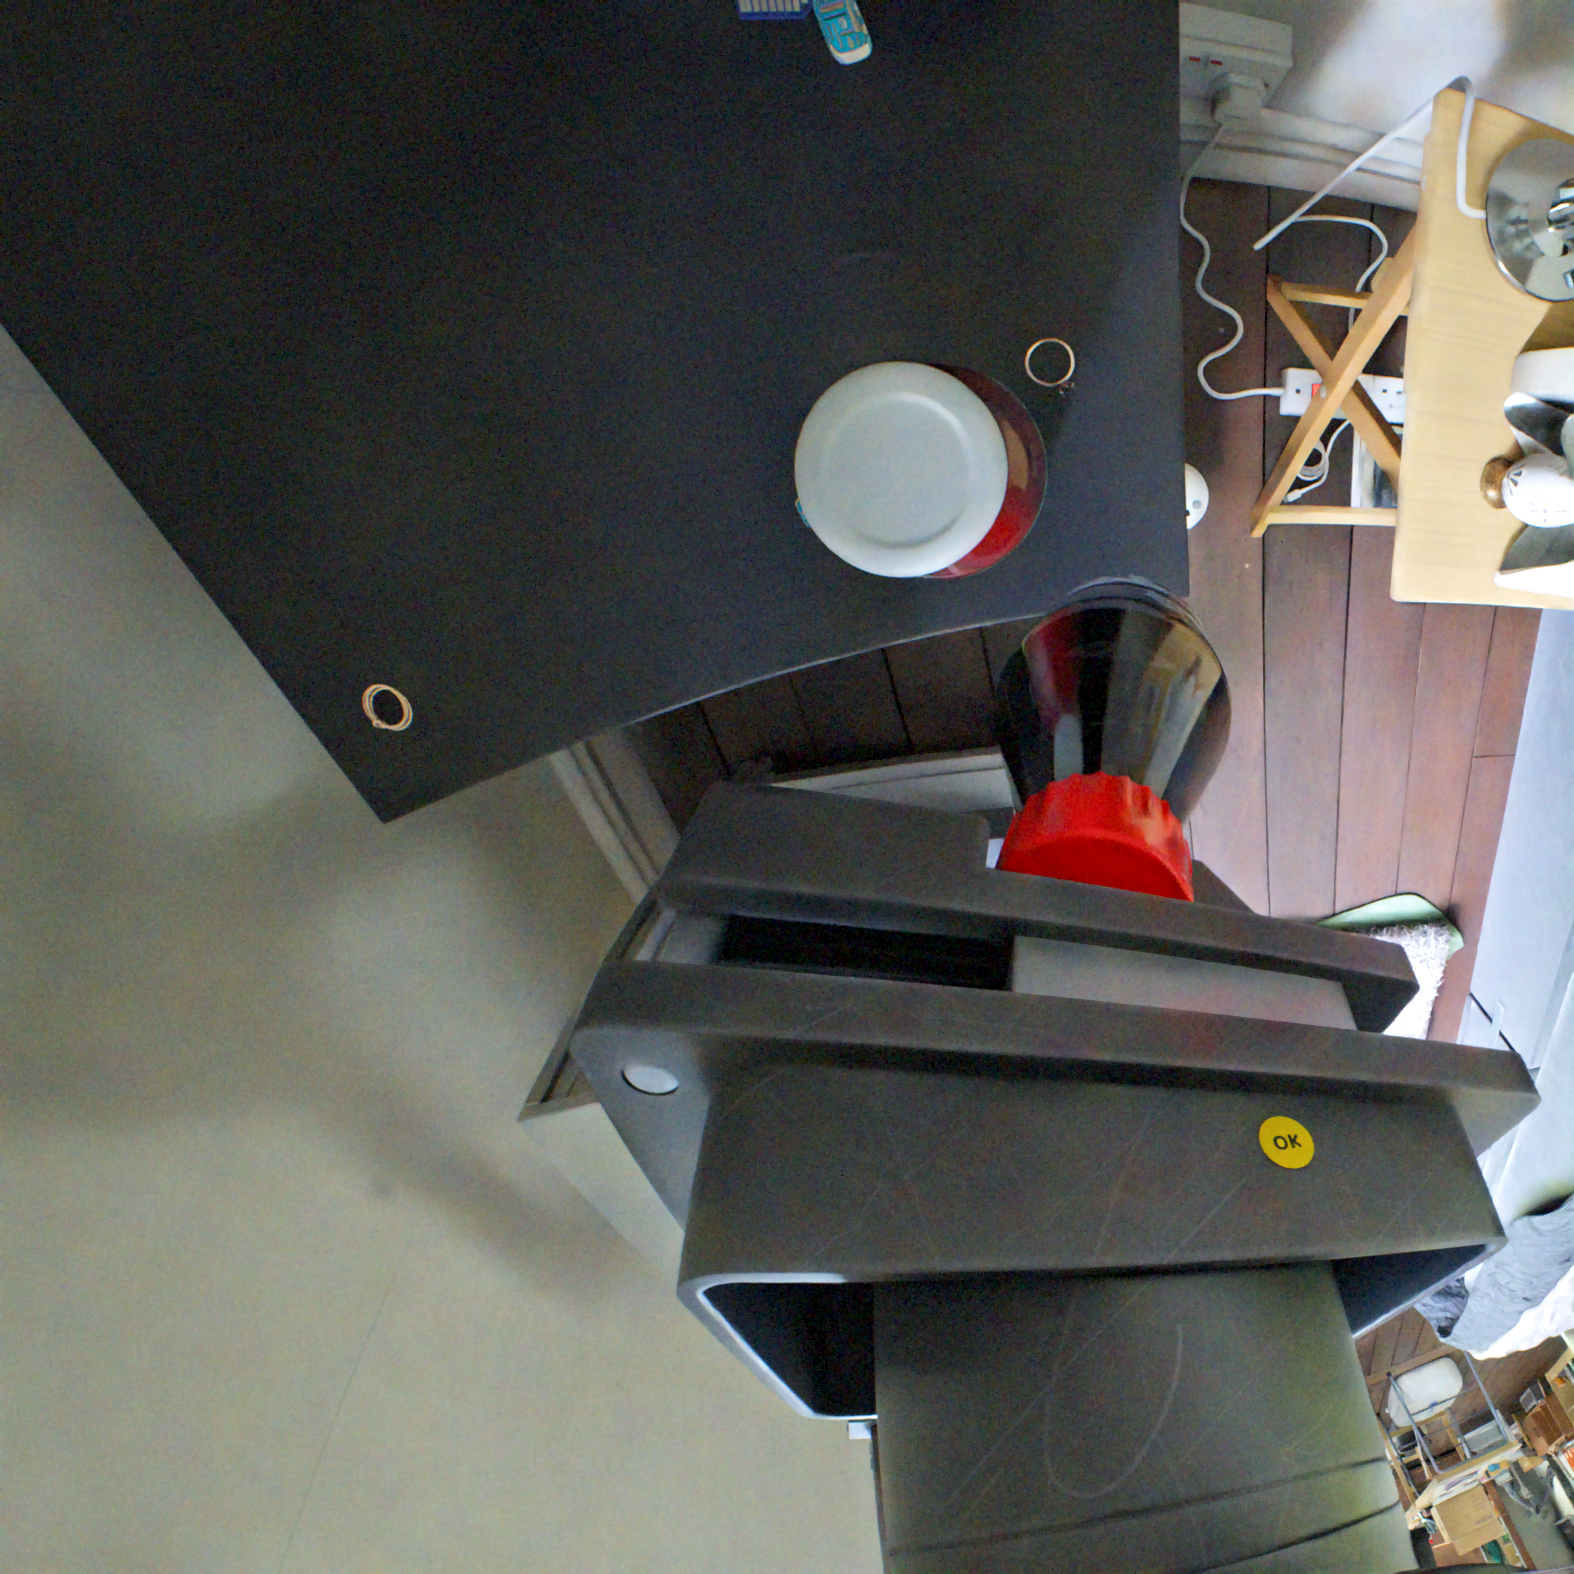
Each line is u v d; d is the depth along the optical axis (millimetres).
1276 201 484
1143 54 103
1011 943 65
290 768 191
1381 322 399
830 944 59
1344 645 1012
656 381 116
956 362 163
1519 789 1226
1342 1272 111
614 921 589
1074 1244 53
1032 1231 51
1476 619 1045
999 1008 56
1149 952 73
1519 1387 6292
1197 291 542
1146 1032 64
